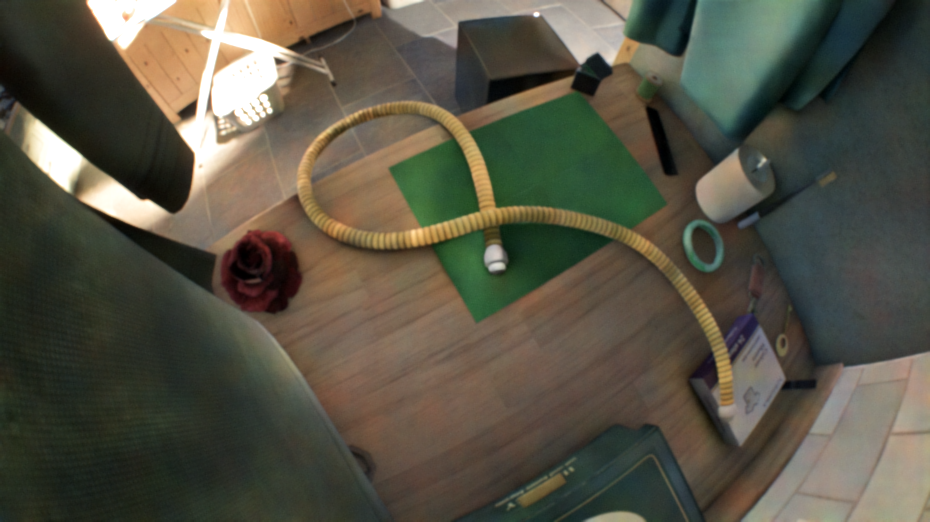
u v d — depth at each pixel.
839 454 0.184
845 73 0.162
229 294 0.324
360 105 1.538
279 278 0.336
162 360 0.054
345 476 0.122
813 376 0.339
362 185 0.396
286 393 0.116
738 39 0.231
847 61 0.144
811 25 0.142
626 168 0.426
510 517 0.235
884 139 0.160
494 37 1.091
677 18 0.323
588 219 0.375
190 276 0.121
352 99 1.548
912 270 0.156
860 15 0.093
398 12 1.793
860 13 0.092
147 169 0.081
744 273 0.393
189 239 1.280
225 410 0.071
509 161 0.416
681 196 0.421
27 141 0.700
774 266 0.400
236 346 0.097
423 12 1.799
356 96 1.555
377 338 0.344
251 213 1.338
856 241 0.245
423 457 0.309
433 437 0.317
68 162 1.180
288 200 0.385
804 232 0.330
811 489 0.182
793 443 0.266
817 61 0.171
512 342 0.351
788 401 0.335
